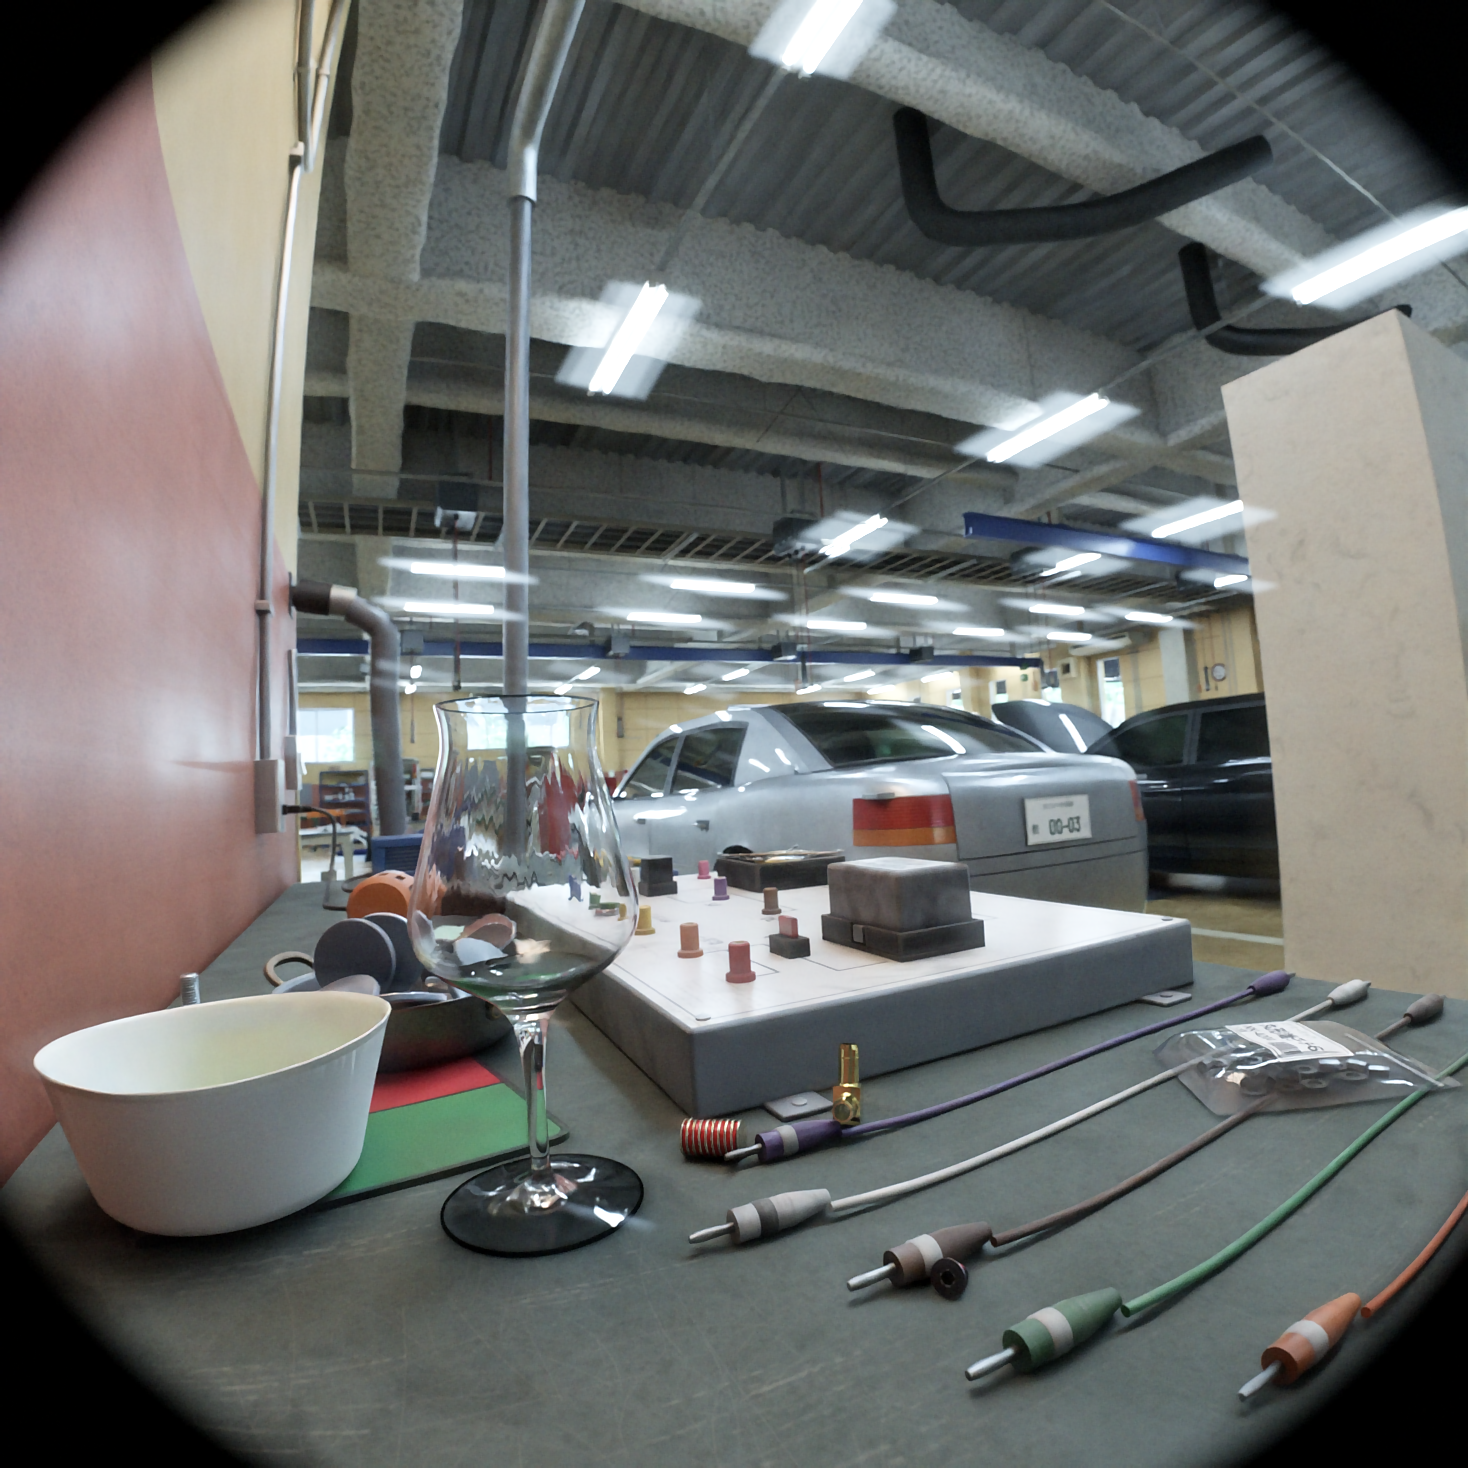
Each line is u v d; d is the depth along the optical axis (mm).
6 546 351
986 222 4047
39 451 385
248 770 1149
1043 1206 265
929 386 5598
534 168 2438
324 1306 219
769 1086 378
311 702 18720
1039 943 496
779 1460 160
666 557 8862
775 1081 379
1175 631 15196
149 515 618
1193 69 3756
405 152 3113
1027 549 9466
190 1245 247
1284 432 1731
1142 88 3932
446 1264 247
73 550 448
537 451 8436
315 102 1531
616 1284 236
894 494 10545
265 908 1265
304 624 15111
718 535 8373
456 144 4264
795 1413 176
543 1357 200
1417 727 1495
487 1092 400
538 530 7795
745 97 4047
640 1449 165
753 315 5129
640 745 22304
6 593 353
